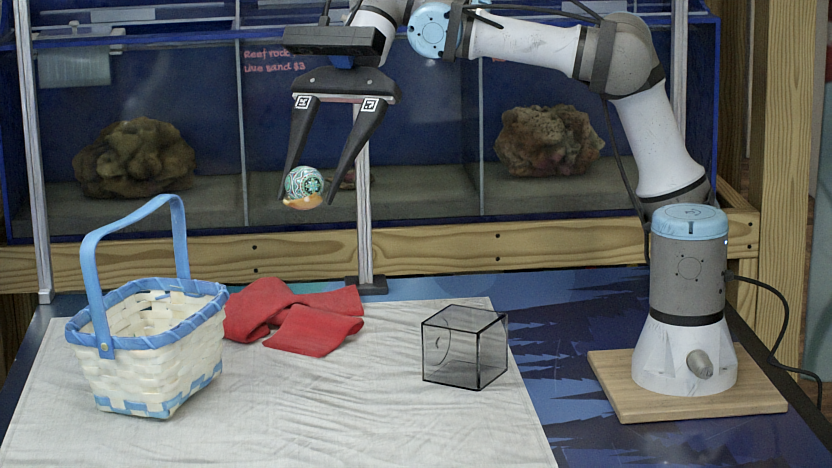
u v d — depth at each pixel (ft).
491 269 9.092
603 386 5.923
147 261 8.885
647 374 5.807
